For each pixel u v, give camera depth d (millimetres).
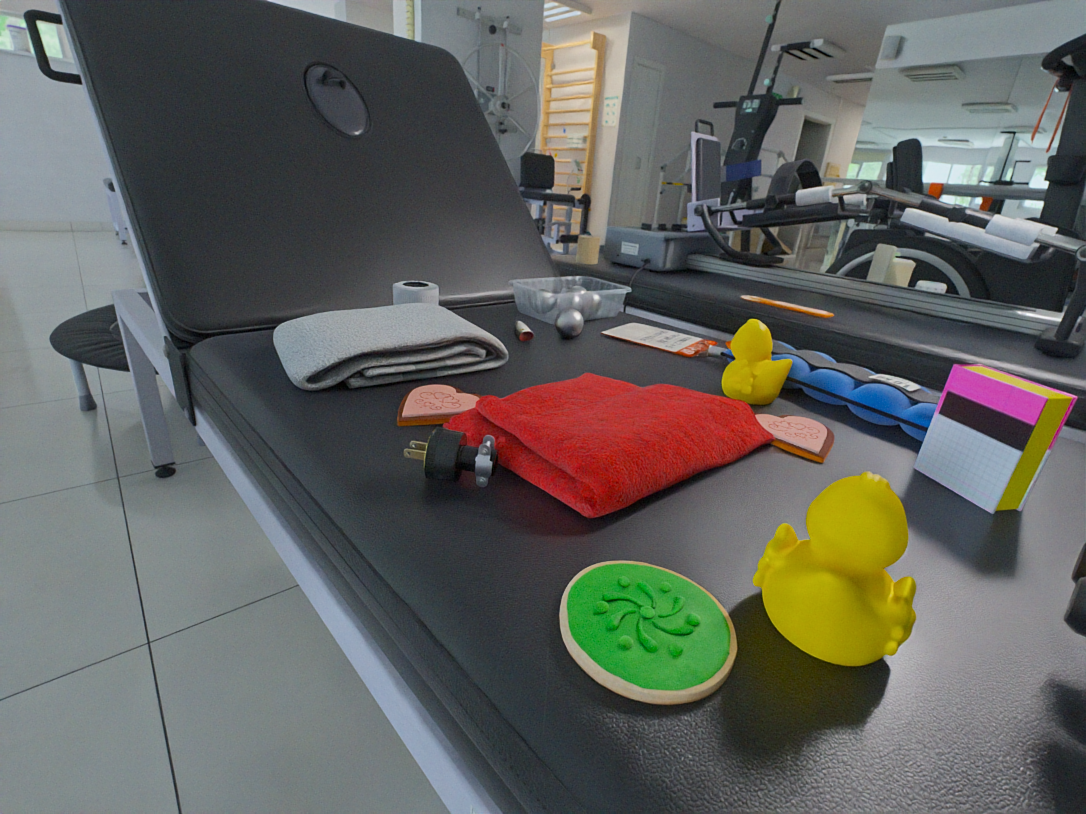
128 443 1395
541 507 366
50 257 3498
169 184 713
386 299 840
